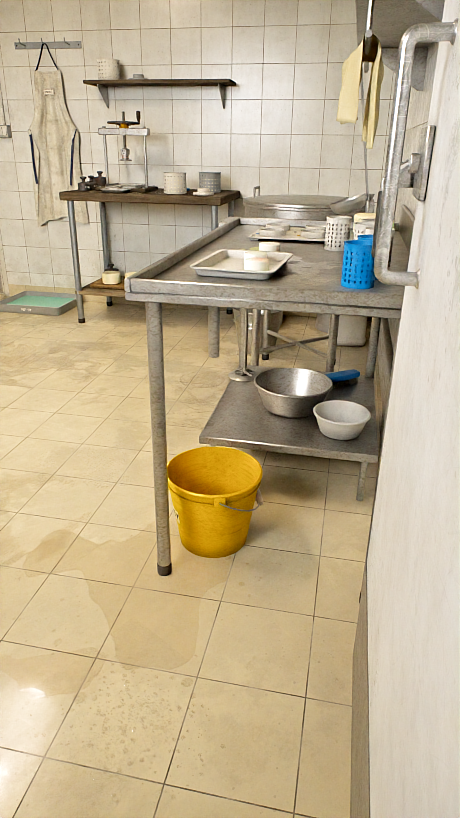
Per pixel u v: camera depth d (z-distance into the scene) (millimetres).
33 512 1913
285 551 1746
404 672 610
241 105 3724
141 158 3985
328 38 3480
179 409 2679
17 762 1139
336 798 1084
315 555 1731
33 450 2301
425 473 600
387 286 1373
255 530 1840
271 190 3894
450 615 427
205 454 1837
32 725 1212
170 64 3713
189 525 1669
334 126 3662
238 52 3607
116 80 3629
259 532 1830
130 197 3506
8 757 1148
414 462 686
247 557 1718
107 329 3829
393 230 1555
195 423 2545
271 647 1410
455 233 562
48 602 1538
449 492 473
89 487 2058
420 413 677
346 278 1350
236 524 1667
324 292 1193
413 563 621
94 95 3884
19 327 3844
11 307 4150
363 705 993
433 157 789
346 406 2094
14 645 1405
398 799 571
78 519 1881
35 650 1392
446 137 685
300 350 3484
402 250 1867
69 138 3976
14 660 1364
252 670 1347
